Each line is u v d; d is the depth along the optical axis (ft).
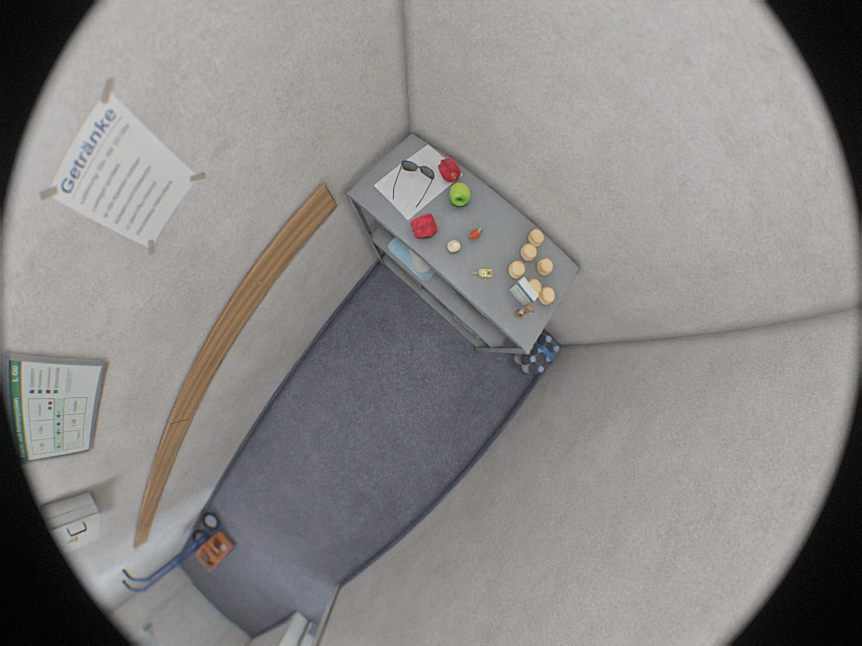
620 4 0.553
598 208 1.998
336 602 3.426
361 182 2.922
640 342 2.764
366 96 2.089
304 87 1.478
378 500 4.777
